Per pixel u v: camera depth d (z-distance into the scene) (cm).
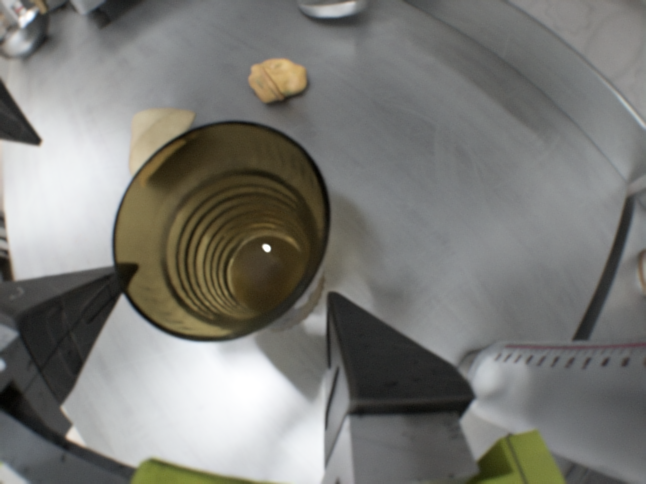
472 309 18.8
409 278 19.7
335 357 6.6
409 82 25.6
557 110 25.0
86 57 31.4
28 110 29.0
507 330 18.2
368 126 23.8
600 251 19.6
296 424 16.9
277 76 22.5
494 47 26.9
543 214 20.9
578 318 17.9
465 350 18.0
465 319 18.7
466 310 18.8
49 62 33.4
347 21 29.3
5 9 42.7
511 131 23.7
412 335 18.5
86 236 21.5
